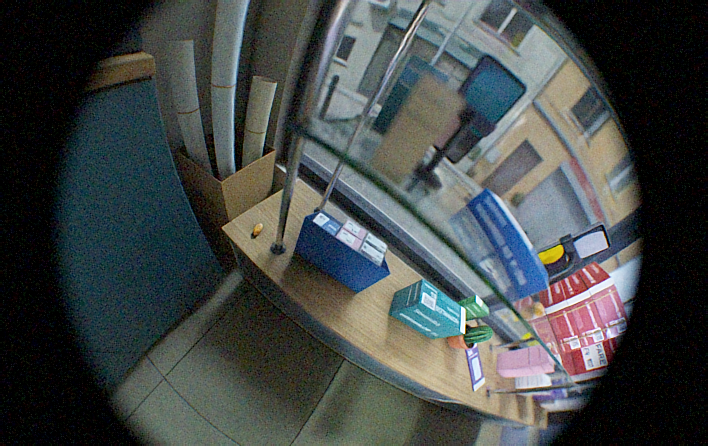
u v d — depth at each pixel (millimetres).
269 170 577
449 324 362
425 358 407
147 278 260
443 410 660
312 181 680
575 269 283
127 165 135
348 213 662
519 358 408
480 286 1572
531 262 153
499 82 126
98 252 128
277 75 411
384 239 661
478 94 152
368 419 552
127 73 69
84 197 86
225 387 440
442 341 464
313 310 382
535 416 337
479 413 548
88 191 90
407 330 445
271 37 333
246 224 434
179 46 158
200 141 365
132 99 95
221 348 526
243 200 520
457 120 193
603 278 111
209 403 371
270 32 322
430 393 491
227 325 592
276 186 731
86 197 89
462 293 606
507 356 465
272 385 525
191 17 168
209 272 517
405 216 1663
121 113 92
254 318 664
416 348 419
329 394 583
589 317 120
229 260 759
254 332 629
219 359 496
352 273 399
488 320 604
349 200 642
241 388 466
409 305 391
